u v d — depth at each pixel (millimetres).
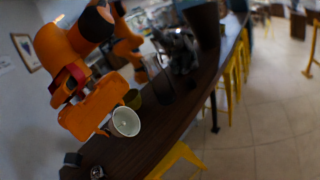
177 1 4367
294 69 1191
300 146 523
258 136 956
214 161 1017
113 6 462
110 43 4312
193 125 1364
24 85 418
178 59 580
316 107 571
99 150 407
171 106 453
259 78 1524
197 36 679
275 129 877
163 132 375
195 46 816
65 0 1423
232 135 1140
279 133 813
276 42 1972
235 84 1234
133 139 397
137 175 285
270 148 776
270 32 2462
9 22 253
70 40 212
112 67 4748
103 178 291
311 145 405
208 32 618
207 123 1419
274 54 1721
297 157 478
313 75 820
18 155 177
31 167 210
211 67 542
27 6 520
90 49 255
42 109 529
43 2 901
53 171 329
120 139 418
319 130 392
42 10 1074
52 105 158
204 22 578
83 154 415
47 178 254
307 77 899
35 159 268
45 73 753
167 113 434
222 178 837
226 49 620
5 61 251
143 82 971
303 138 544
